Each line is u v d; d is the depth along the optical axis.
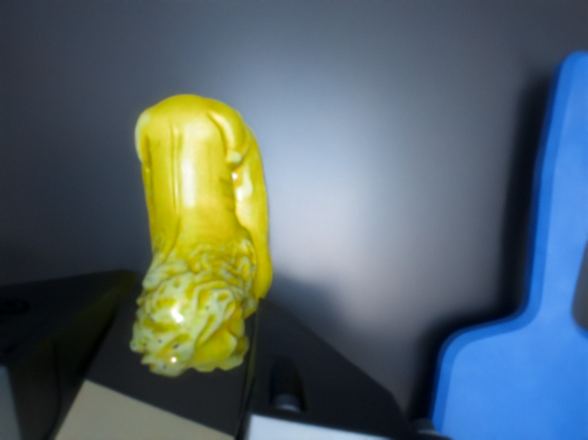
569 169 0.153
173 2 0.174
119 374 0.183
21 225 0.179
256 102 0.177
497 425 0.158
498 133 0.179
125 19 0.174
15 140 0.177
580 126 0.152
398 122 0.179
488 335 0.157
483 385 0.157
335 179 0.180
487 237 0.182
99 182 0.178
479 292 0.183
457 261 0.182
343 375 0.091
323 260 0.182
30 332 0.082
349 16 0.176
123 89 0.176
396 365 0.185
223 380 0.184
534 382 0.157
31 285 0.099
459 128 0.179
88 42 0.175
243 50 0.176
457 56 0.177
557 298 0.155
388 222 0.181
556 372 0.157
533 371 0.157
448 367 0.158
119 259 0.180
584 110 0.152
